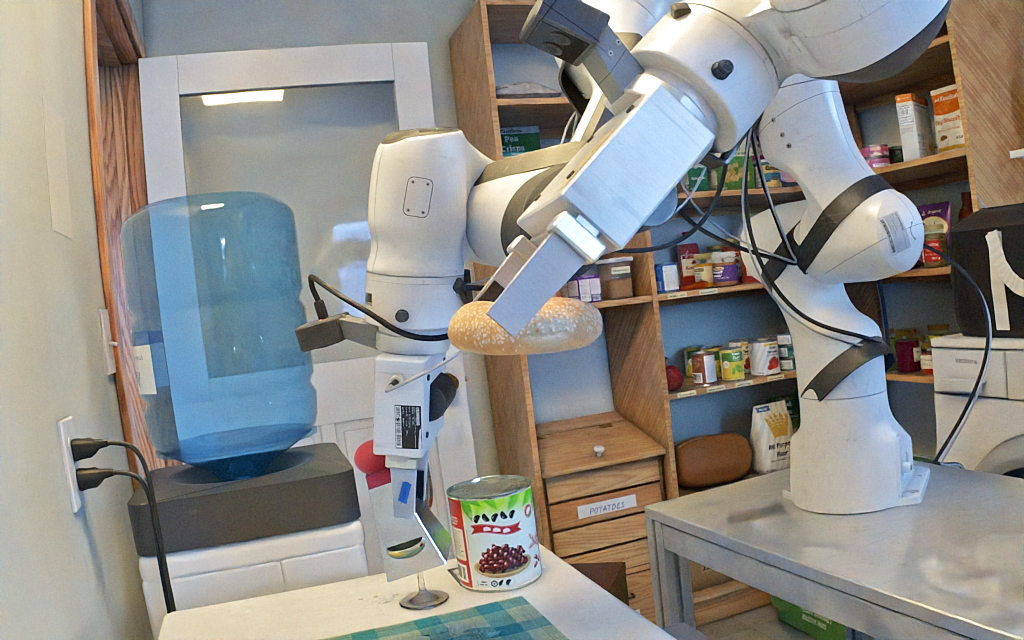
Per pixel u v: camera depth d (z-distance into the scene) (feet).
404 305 2.302
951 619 2.108
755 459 9.370
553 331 1.432
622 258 8.465
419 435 2.343
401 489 2.455
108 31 6.137
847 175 3.009
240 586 3.502
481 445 9.195
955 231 5.955
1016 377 5.445
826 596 2.605
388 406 2.330
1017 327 5.504
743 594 9.127
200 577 3.436
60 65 3.616
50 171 3.294
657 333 8.510
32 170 2.982
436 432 2.560
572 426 9.270
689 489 9.040
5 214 2.562
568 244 1.400
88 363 3.747
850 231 2.978
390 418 2.336
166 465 7.280
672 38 1.536
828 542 2.860
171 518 3.385
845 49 1.415
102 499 3.595
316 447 4.391
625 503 8.567
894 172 7.836
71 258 3.613
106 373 4.196
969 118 6.685
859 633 4.120
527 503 3.134
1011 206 5.872
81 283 3.796
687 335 10.141
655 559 3.647
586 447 8.708
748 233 3.180
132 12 6.341
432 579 3.295
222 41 7.996
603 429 9.156
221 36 7.989
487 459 9.224
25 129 2.903
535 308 1.402
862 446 3.156
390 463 2.413
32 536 2.406
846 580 2.497
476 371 9.153
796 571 2.727
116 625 3.364
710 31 1.525
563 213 1.384
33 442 2.601
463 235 2.419
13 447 2.364
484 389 9.193
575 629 2.649
